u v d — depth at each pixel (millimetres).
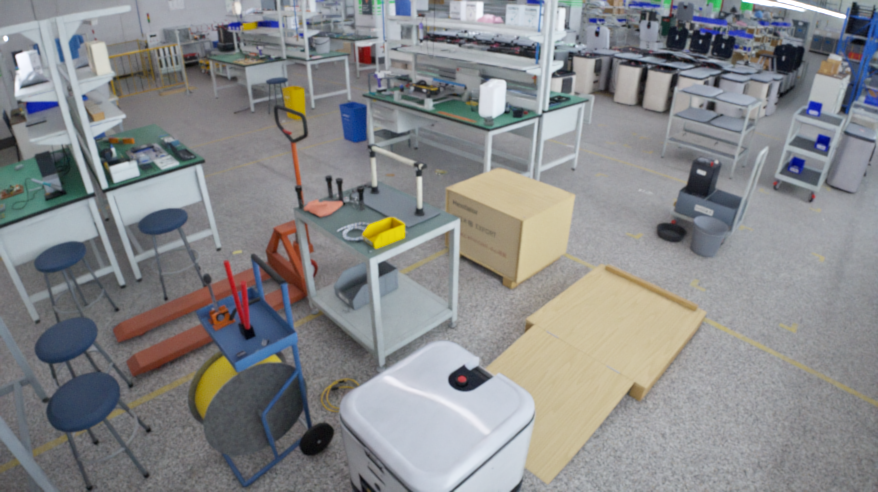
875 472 1857
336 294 2954
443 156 5530
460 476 1426
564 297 2998
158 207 3276
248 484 1958
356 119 5817
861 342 2671
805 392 2354
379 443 1515
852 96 8419
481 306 3104
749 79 7131
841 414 2190
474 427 1564
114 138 3732
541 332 2718
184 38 11805
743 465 2000
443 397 1669
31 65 2727
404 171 5127
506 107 4463
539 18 3887
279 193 4658
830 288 3211
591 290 3061
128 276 3386
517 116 4133
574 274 3419
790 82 9711
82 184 2974
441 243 3803
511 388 1719
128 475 1961
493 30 3995
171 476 1981
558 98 4691
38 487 1672
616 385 2362
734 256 3624
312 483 1998
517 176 3571
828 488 1827
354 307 2830
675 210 3989
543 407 2315
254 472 2032
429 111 4318
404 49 4899
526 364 2545
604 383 2382
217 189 4773
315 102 7905
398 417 1596
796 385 2405
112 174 2922
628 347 2588
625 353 2547
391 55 5604
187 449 2116
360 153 5636
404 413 1610
